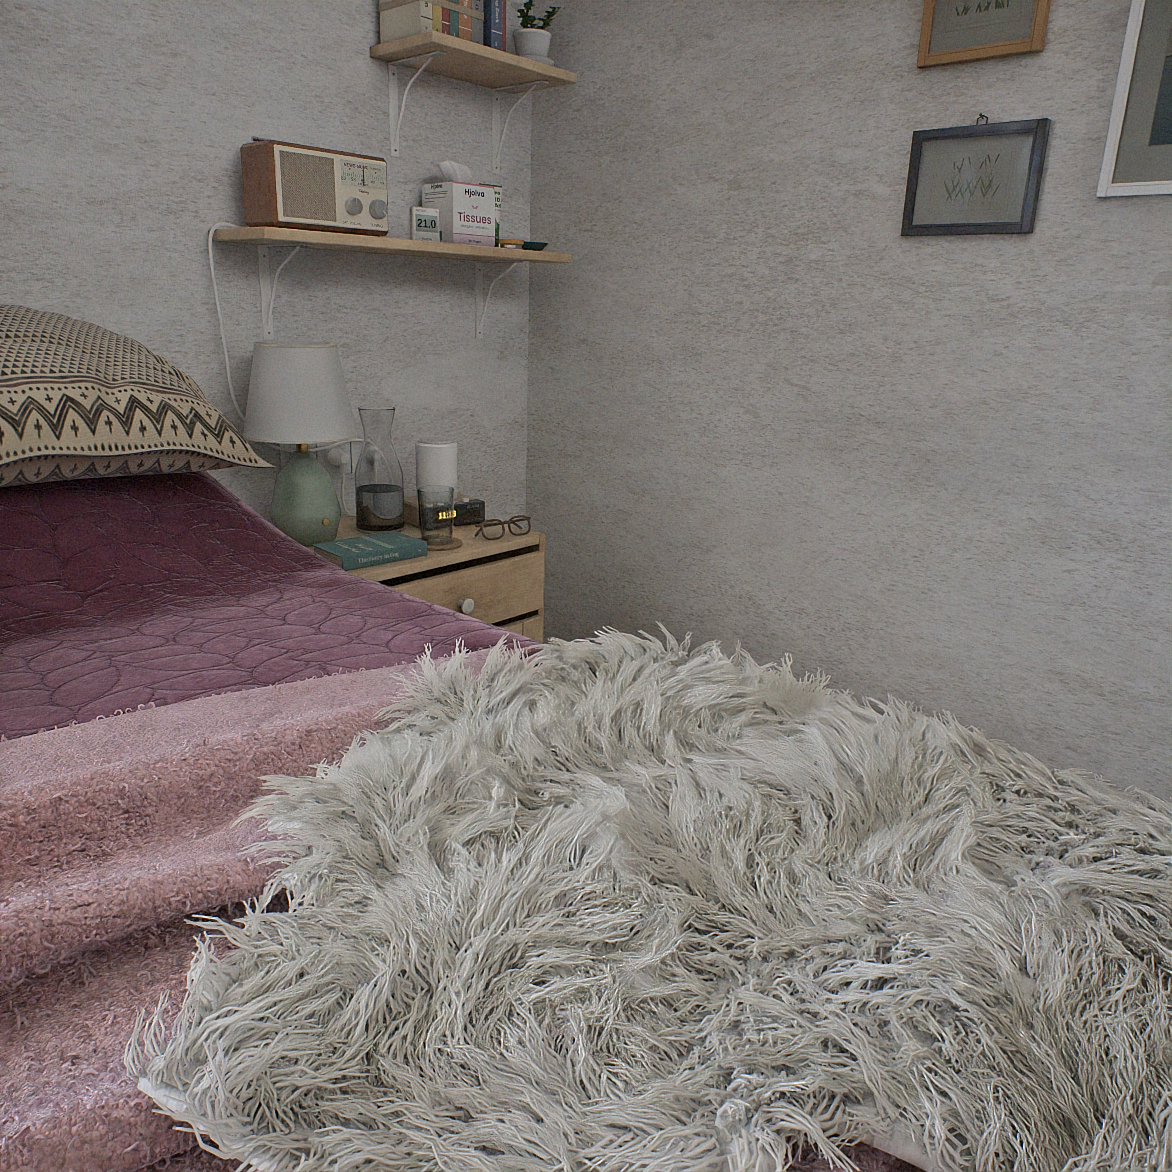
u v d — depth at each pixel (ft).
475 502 6.442
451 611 3.854
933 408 5.514
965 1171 1.255
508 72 6.312
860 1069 1.324
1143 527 4.894
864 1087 1.336
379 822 1.954
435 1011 1.505
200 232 5.491
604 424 7.276
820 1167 1.288
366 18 5.967
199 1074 1.271
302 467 5.679
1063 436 5.067
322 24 5.759
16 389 3.475
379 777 2.094
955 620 5.682
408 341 6.770
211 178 5.468
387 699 2.638
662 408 6.864
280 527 5.719
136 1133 1.310
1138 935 1.747
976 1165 1.226
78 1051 1.552
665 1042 1.476
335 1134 1.244
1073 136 4.754
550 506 7.865
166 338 5.482
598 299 7.067
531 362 7.678
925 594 5.778
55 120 4.816
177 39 5.162
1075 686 5.285
